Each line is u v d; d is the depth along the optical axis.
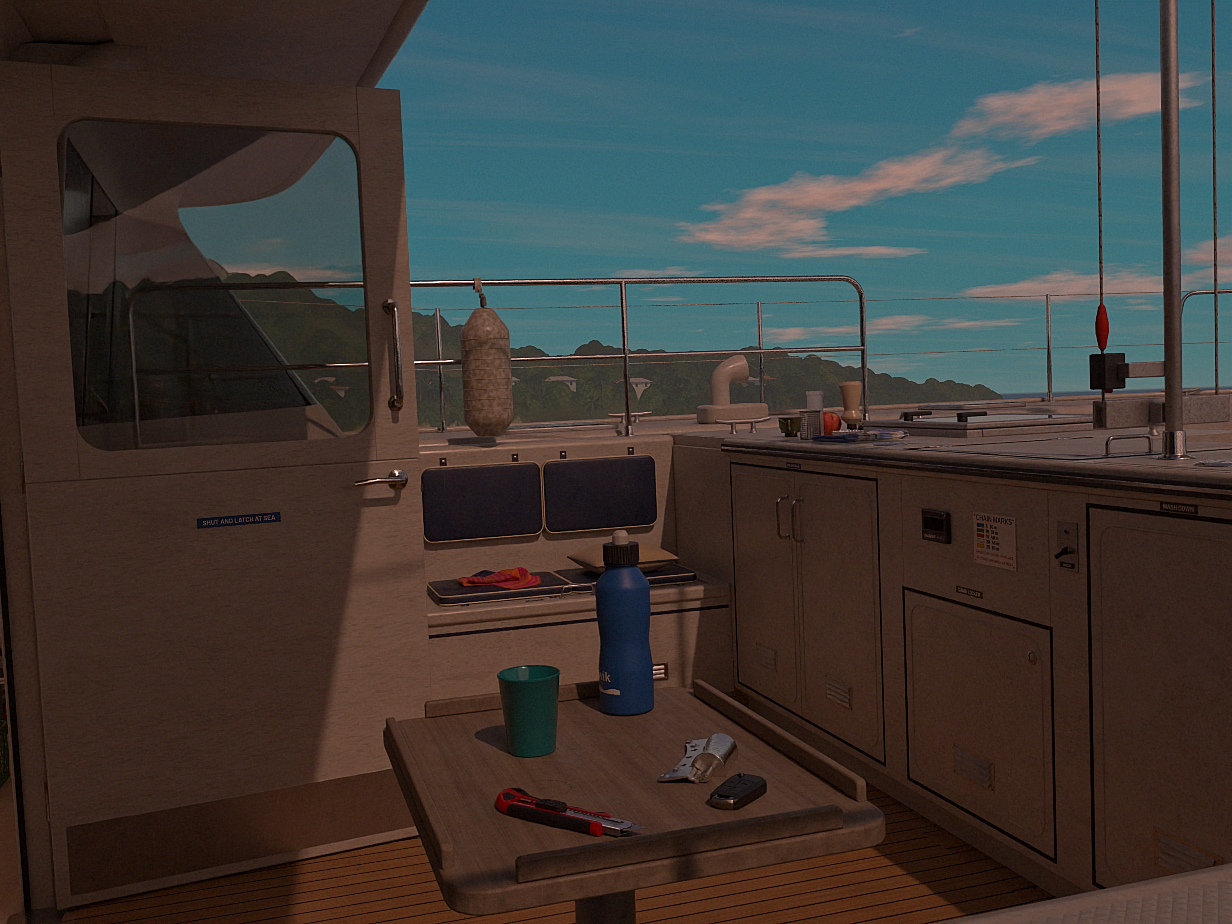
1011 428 3.367
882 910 2.454
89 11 2.594
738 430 4.580
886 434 3.379
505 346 4.185
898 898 2.507
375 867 2.794
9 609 2.594
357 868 2.792
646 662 1.531
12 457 2.582
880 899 2.506
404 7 2.696
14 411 2.579
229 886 2.719
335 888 2.683
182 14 2.593
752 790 1.190
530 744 1.365
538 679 1.355
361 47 2.969
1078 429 3.437
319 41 2.861
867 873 2.641
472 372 4.158
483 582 3.968
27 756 2.620
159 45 2.809
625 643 1.518
